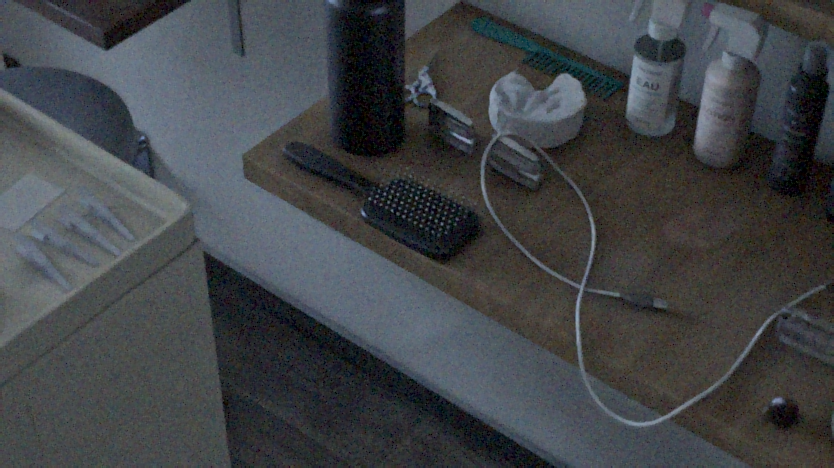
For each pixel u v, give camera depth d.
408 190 1.538
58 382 1.433
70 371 1.441
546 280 1.468
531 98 1.641
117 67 2.476
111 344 1.475
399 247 1.512
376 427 2.384
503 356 2.200
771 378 1.372
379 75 1.538
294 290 2.493
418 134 1.641
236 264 2.574
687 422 1.362
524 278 1.470
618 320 1.427
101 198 1.550
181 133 2.456
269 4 2.106
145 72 2.426
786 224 1.532
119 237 1.505
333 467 2.323
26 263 1.475
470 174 1.590
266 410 2.410
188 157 2.484
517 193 1.567
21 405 1.403
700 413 1.343
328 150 1.619
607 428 2.128
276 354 2.503
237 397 2.430
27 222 1.521
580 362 1.398
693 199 1.561
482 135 1.640
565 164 1.603
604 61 1.740
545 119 1.601
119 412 1.538
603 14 1.701
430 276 1.504
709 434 1.351
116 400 1.525
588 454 2.194
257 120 2.287
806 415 1.339
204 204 2.534
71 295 1.393
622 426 2.103
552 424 2.213
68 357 1.428
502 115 1.612
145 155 2.566
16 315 1.421
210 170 2.460
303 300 2.492
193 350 1.599
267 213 2.416
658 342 1.406
